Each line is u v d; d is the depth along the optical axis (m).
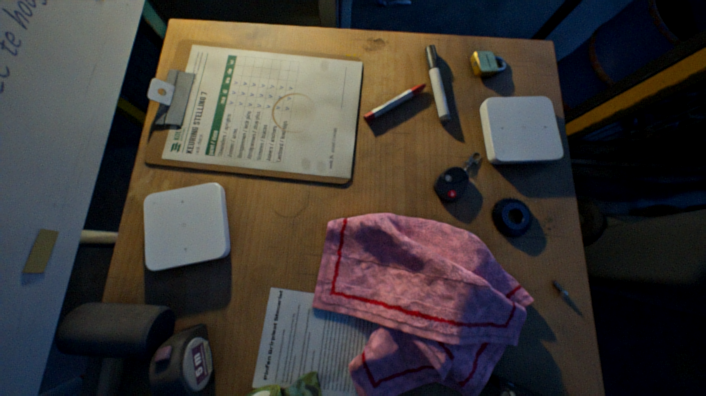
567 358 0.347
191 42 0.442
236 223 0.379
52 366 1.124
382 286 0.352
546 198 0.395
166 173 0.394
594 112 0.813
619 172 1.362
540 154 0.388
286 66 0.434
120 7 0.348
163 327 0.322
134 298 0.355
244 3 0.892
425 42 0.453
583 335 0.354
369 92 0.430
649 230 0.941
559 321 0.357
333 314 0.354
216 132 0.406
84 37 0.303
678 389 1.144
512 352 0.348
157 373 0.275
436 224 0.367
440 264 0.329
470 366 0.323
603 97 0.881
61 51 0.280
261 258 0.369
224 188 0.390
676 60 0.692
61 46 0.280
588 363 0.346
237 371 0.337
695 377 1.156
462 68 0.443
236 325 0.349
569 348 0.350
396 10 1.565
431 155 0.407
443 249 0.352
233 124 0.410
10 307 0.248
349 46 0.449
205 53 0.437
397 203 0.390
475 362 0.331
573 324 0.357
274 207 0.385
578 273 0.372
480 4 1.585
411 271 0.346
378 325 0.340
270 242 0.374
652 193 1.339
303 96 0.422
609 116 0.770
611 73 0.989
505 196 0.395
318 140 0.406
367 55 0.445
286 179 0.395
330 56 0.440
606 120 0.792
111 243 0.613
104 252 1.231
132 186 0.389
